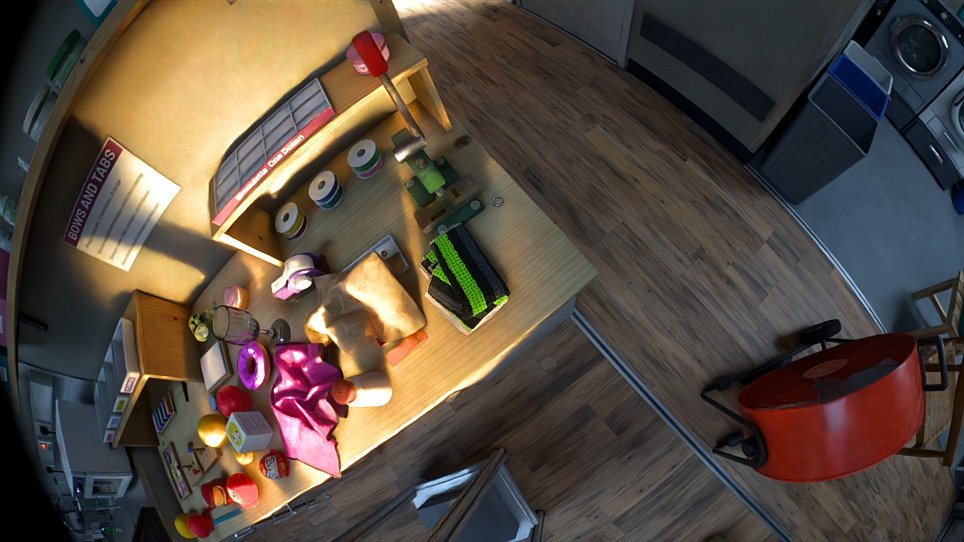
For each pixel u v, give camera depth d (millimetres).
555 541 926
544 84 1731
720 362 1170
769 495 920
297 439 418
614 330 1244
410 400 464
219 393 380
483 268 510
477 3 2144
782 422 608
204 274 522
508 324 508
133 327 297
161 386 427
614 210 1430
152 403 399
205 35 246
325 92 461
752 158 1519
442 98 1729
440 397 467
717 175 1483
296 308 522
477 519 781
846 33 866
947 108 1069
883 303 1182
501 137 1598
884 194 1425
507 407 1148
